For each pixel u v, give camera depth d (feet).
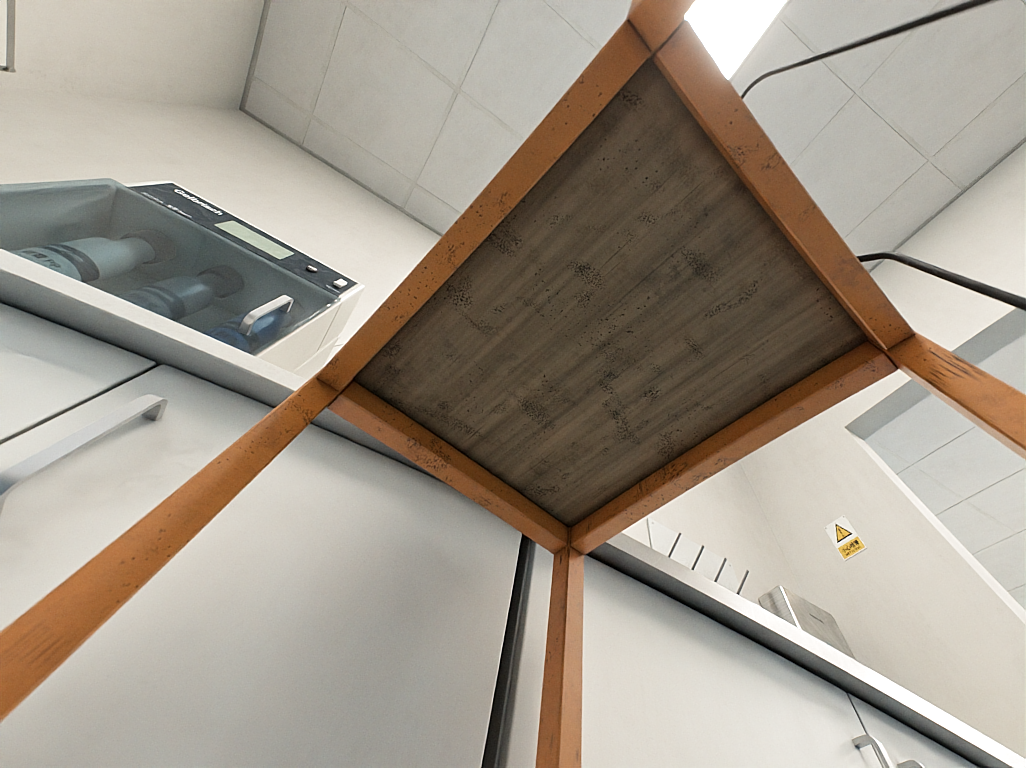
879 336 1.190
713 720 1.798
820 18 6.858
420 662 1.335
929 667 4.998
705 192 1.104
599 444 1.516
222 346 1.624
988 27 6.939
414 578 1.492
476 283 1.235
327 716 1.150
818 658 2.349
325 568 1.369
